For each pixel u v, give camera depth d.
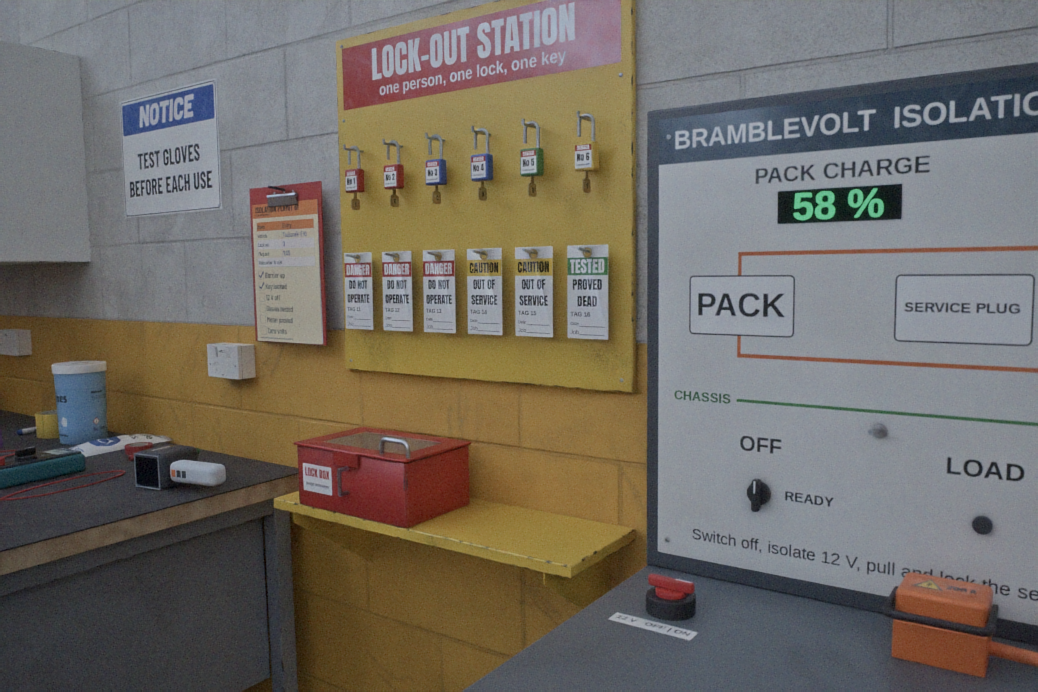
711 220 1.104
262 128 1.782
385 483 1.361
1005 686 0.836
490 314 1.422
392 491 1.354
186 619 1.589
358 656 1.752
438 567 1.595
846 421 1.025
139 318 2.127
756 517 1.103
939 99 0.934
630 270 1.286
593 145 1.268
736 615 1.026
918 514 0.986
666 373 1.161
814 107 1.014
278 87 1.741
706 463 1.138
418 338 1.554
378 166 1.575
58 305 2.370
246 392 1.893
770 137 1.049
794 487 1.070
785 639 0.957
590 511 1.384
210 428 1.987
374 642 1.719
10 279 2.534
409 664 1.665
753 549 1.109
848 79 1.091
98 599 1.441
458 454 1.446
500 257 1.400
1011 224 0.904
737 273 1.089
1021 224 0.898
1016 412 0.917
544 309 1.357
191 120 1.924
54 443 2.037
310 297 1.689
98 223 2.204
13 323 2.548
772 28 1.142
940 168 0.940
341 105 1.618
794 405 1.061
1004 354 0.919
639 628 0.993
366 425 1.675
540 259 1.354
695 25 1.205
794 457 1.067
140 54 2.025
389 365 1.604
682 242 1.130
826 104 1.006
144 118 2.035
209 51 1.866
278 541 1.716
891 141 0.967
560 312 1.367
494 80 1.402
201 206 1.929
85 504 1.487
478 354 1.474
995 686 0.837
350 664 1.769
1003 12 0.982
